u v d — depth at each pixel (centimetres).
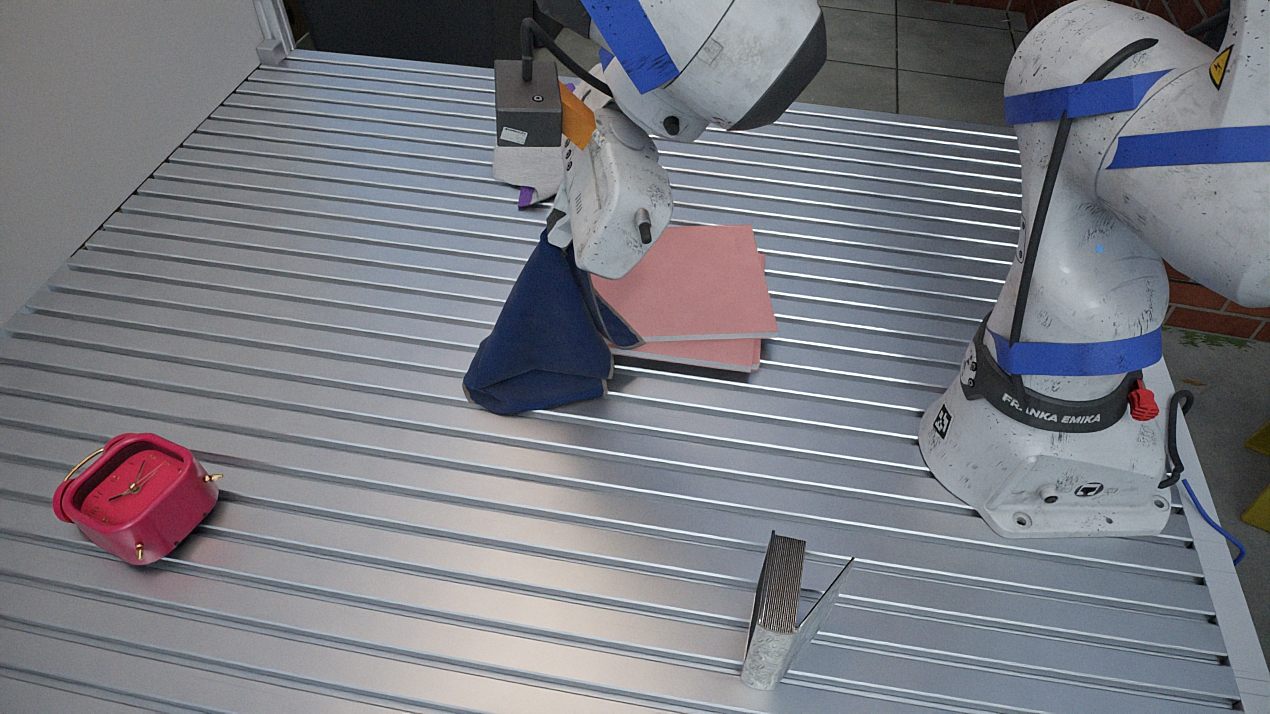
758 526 69.3
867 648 63.5
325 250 91.9
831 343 84.1
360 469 72.1
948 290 90.1
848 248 94.4
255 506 70.6
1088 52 50.3
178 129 104.6
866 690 61.1
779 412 77.8
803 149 108.0
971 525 69.9
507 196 99.4
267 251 92.6
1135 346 56.5
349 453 73.3
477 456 73.4
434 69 119.8
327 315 84.9
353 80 117.2
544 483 73.1
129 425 74.6
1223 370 196.3
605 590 65.0
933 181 104.0
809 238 95.8
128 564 65.2
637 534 69.9
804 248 94.2
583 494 71.0
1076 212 54.8
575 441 74.8
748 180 103.7
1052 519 69.3
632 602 64.5
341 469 72.1
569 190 64.3
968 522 70.1
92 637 61.9
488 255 92.2
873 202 100.6
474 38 225.3
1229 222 43.2
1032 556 68.9
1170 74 46.8
